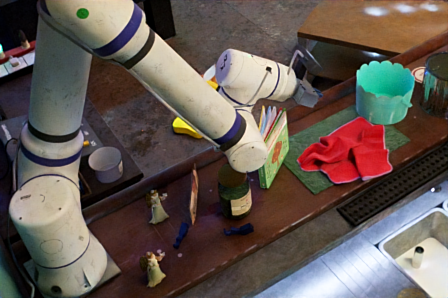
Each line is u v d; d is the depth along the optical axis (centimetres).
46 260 147.8
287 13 445.0
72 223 145.0
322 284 184.5
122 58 122.6
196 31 438.5
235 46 420.1
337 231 168.5
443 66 189.2
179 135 358.7
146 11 423.9
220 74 153.8
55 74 135.6
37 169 151.4
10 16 347.8
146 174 337.7
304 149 189.1
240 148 146.0
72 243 147.5
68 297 155.5
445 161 182.9
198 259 162.9
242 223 170.5
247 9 454.1
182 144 352.8
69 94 140.0
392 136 189.6
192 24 445.8
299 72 159.8
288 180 180.8
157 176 183.7
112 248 168.2
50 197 144.1
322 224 170.7
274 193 177.6
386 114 190.2
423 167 181.0
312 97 159.7
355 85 207.8
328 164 181.4
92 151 216.0
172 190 182.1
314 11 362.2
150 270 155.1
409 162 184.6
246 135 146.1
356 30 343.8
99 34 115.4
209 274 160.4
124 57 122.2
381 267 186.8
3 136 220.5
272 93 156.7
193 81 132.5
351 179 178.3
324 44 384.5
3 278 134.9
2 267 146.4
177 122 359.6
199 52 418.8
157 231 171.2
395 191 176.2
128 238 170.3
